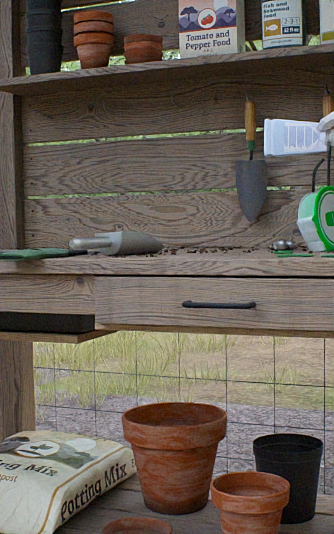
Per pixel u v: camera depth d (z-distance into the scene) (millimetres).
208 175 1982
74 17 1979
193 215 2004
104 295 1481
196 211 2000
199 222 1999
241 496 1485
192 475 1767
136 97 2051
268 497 1484
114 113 2079
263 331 1386
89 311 1513
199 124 1985
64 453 1873
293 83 1882
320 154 1866
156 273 1433
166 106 2018
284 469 1690
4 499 1679
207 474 1798
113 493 1938
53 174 2163
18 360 2194
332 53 1698
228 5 1829
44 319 1713
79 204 2135
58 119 2148
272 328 1354
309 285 1323
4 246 2192
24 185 2202
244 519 1498
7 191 2179
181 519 1766
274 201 1918
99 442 1975
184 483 1765
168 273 1423
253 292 1364
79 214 2137
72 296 1526
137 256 1550
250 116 1885
